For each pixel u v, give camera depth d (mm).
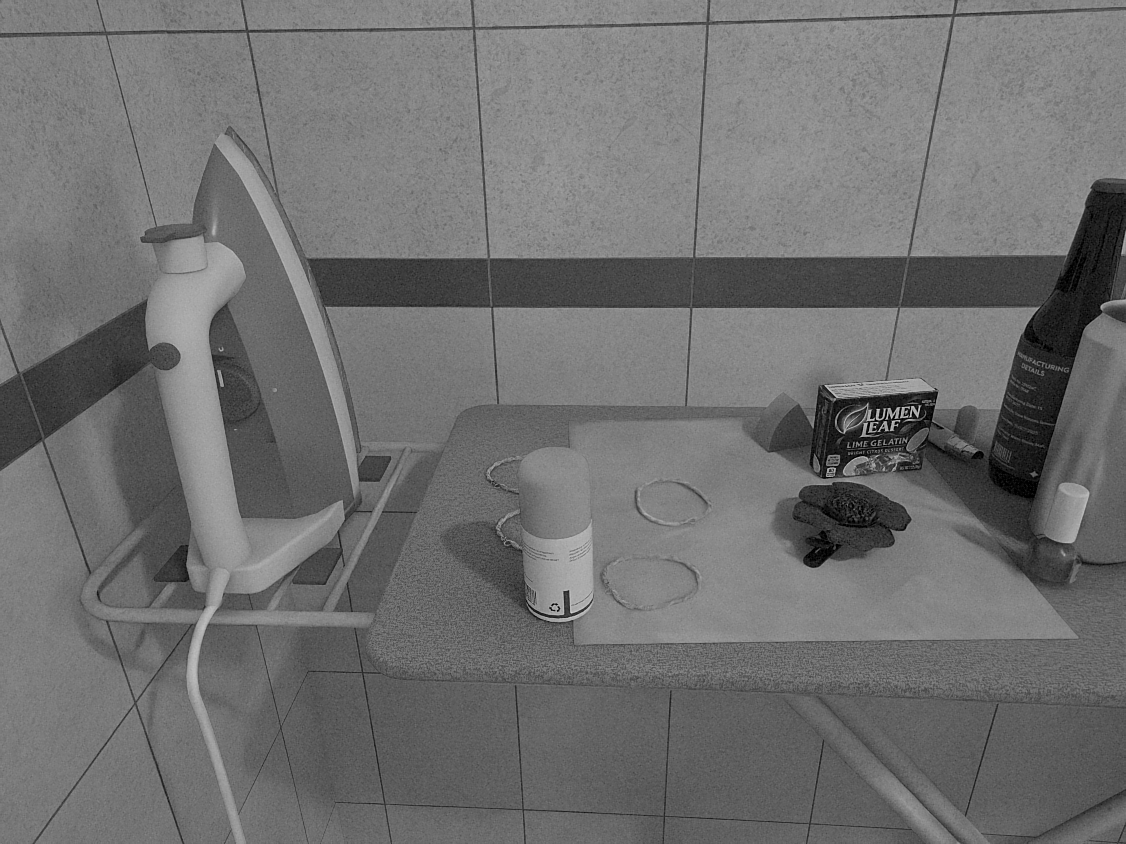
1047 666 460
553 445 707
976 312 775
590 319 803
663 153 727
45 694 569
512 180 747
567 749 1080
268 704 928
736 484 641
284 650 970
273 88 724
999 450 619
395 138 737
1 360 524
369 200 764
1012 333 782
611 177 740
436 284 796
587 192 747
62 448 581
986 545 562
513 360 829
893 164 719
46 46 564
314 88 722
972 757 1037
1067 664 461
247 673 874
